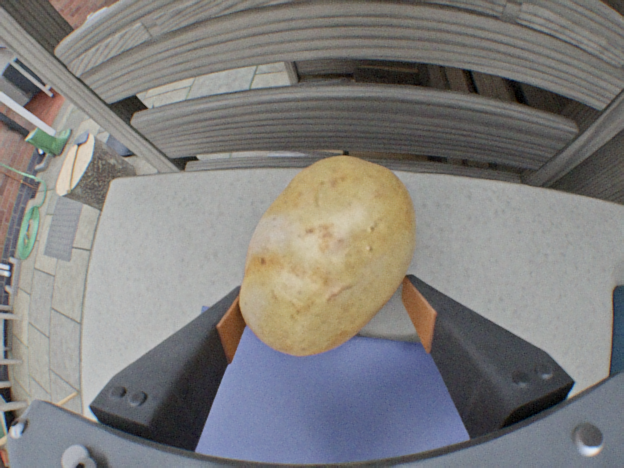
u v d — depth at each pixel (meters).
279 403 0.115
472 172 0.286
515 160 0.230
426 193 0.135
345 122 0.227
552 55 0.098
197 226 0.151
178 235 0.152
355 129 0.236
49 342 1.115
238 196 0.152
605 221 0.109
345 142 0.260
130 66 0.152
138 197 0.166
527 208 0.123
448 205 0.131
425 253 0.127
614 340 0.085
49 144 1.415
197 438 0.051
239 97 0.208
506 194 0.127
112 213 0.168
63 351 1.077
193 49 0.146
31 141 1.280
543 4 0.069
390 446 0.101
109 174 1.049
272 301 0.080
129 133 0.245
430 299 0.081
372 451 0.101
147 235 0.156
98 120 0.213
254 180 0.153
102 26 0.107
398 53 0.143
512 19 0.089
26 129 1.343
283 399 0.115
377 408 0.108
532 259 0.116
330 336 0.084
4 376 1.067
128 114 0.229
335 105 0.206
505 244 0.121
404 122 0.215
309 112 0.218
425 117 0.202
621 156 0.138
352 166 0.085
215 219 0.150
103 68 0.147
